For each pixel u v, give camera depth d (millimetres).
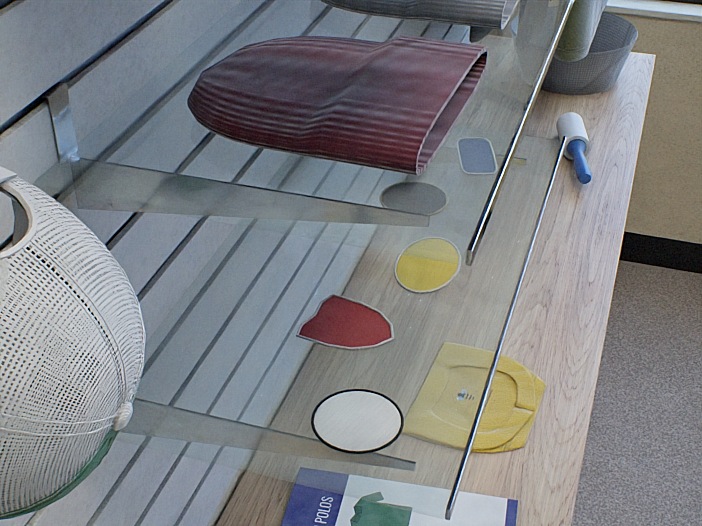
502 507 1268
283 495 1300
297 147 712
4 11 650
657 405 2525
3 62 655
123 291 540
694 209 2887
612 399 2543
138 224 877
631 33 2303
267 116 733
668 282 2953
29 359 480
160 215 915
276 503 1289
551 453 1361
